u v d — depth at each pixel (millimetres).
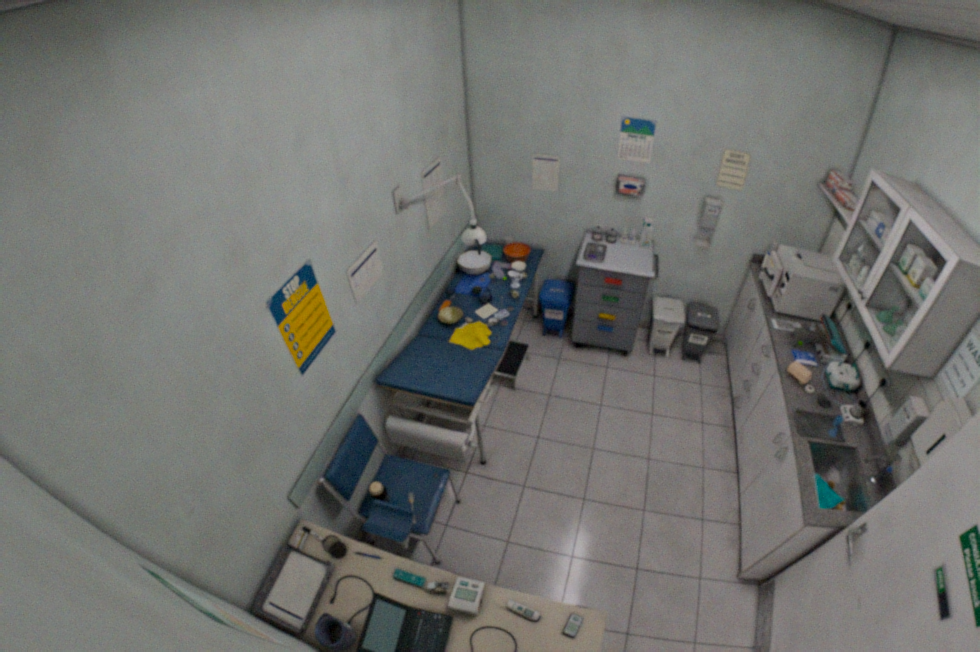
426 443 2439
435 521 2564
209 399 1239
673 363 3532
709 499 2605
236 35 994
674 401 3234
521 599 1561
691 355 3533
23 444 606
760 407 2495
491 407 3238
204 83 953
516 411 3207
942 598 784
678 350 3644
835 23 1787
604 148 2871
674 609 2096
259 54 1112
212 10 873
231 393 1340
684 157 2741
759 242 2983
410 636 1417
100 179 733
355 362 2171
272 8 1083
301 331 1691
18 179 527
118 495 885
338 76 1536
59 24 493
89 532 641
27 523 324
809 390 2101
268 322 1487
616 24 2259
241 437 1409
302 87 1360
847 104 2089
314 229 1654
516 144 3027
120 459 897
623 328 3340
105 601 303
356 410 2225
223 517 1326
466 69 2709
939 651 703
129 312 900
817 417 1987
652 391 3316
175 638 360
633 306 3169
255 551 1509
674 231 3154
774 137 2430
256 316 1417
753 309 2942
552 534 2494
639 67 2412
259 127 1222
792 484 1833
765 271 2687
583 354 3632
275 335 1537
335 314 1923
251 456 1471
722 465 2789
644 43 2295
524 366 3543
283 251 1498
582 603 2167
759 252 3038
